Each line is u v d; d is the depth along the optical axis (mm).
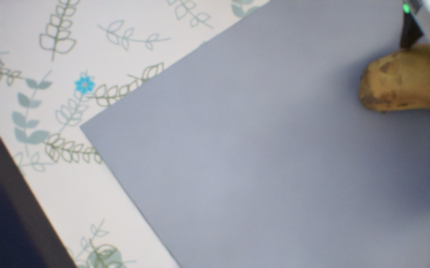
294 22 938
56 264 65
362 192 887
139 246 876
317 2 944
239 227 878
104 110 911
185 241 874
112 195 890
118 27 940
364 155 898
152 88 917
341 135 904
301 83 919
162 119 908
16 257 65
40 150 902
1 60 929
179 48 933
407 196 886
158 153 898
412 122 908
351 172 893
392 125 907
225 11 945
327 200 885
